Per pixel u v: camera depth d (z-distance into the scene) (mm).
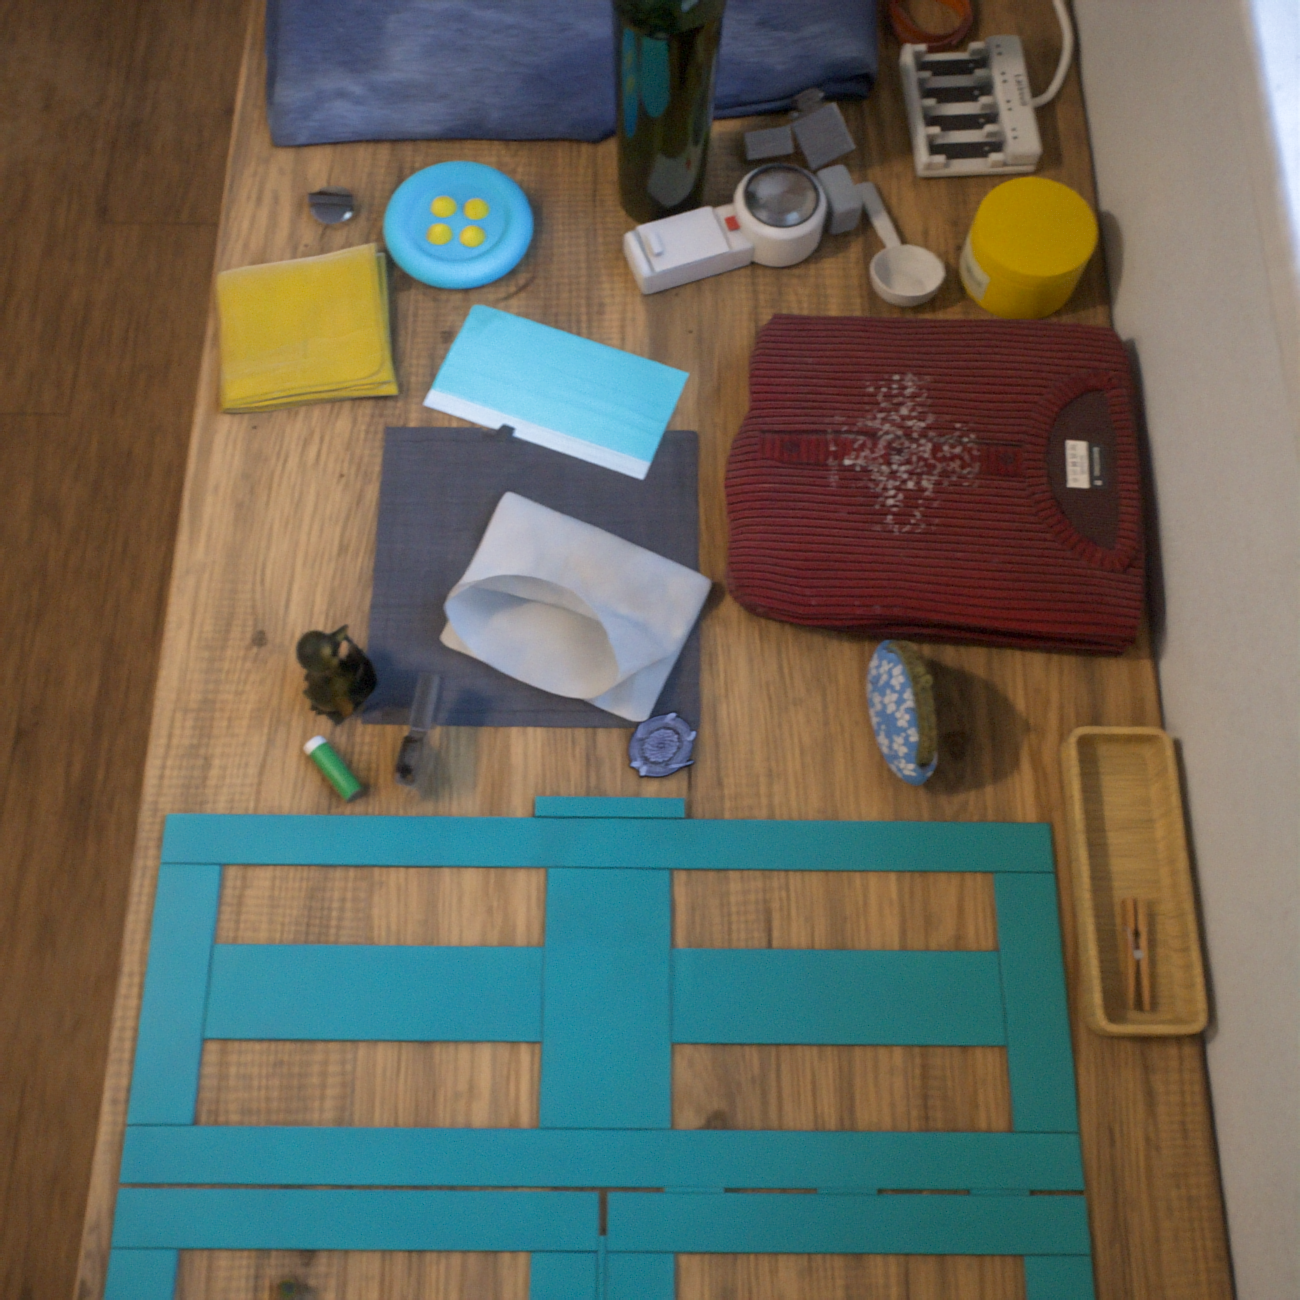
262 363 1066
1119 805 964
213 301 1100
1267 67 725
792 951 927
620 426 1060
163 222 2179
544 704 988
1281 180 701
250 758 972
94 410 2063
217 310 1097
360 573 1022
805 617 975
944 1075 906
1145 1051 913
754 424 1020
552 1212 870
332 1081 899
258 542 1029
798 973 922
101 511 2007
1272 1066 827
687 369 1085
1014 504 990
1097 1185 884
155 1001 910
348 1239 863
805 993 918
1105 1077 907
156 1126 884
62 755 1881
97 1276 858
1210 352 928
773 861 948
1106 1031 895
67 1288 1657
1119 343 1043
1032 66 1192
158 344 2103
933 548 978
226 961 920
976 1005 917
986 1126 895
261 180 1140
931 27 1205
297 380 1059
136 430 2053
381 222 1128
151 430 2053
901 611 968
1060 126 1171
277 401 1057
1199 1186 885
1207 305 934
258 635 1004
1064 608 966
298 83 1155
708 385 1080
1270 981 831
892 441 1004
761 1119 895
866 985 920
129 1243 860
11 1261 1666
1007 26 1207
